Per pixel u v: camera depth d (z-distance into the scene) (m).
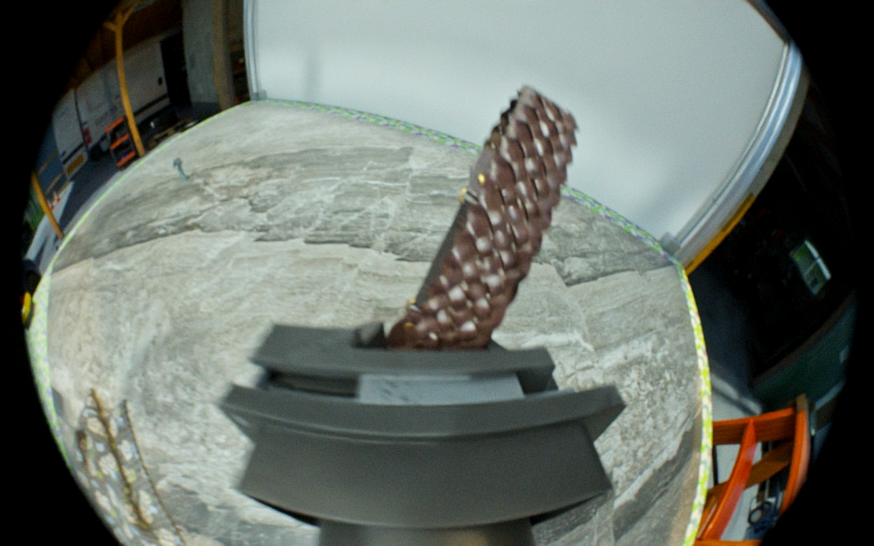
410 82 0.479
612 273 0.330
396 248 0.282
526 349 0.064
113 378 0.089
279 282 0.225
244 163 0.352
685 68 0.198
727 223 0.766
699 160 0.293
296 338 0.063
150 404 0.104
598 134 0.390
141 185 0.274
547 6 0.254
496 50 0.361
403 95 0.509
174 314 0.168
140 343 0.131
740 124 0.179
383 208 0.323
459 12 0.323
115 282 0.149
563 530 0.119
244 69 2.391
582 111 0.376
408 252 0.281
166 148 0.382
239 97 2.897
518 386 0.056
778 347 1.437
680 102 0.250
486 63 0.389
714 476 0.286
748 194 0.590
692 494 0.114
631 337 0.260
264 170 0.344
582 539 0.110
